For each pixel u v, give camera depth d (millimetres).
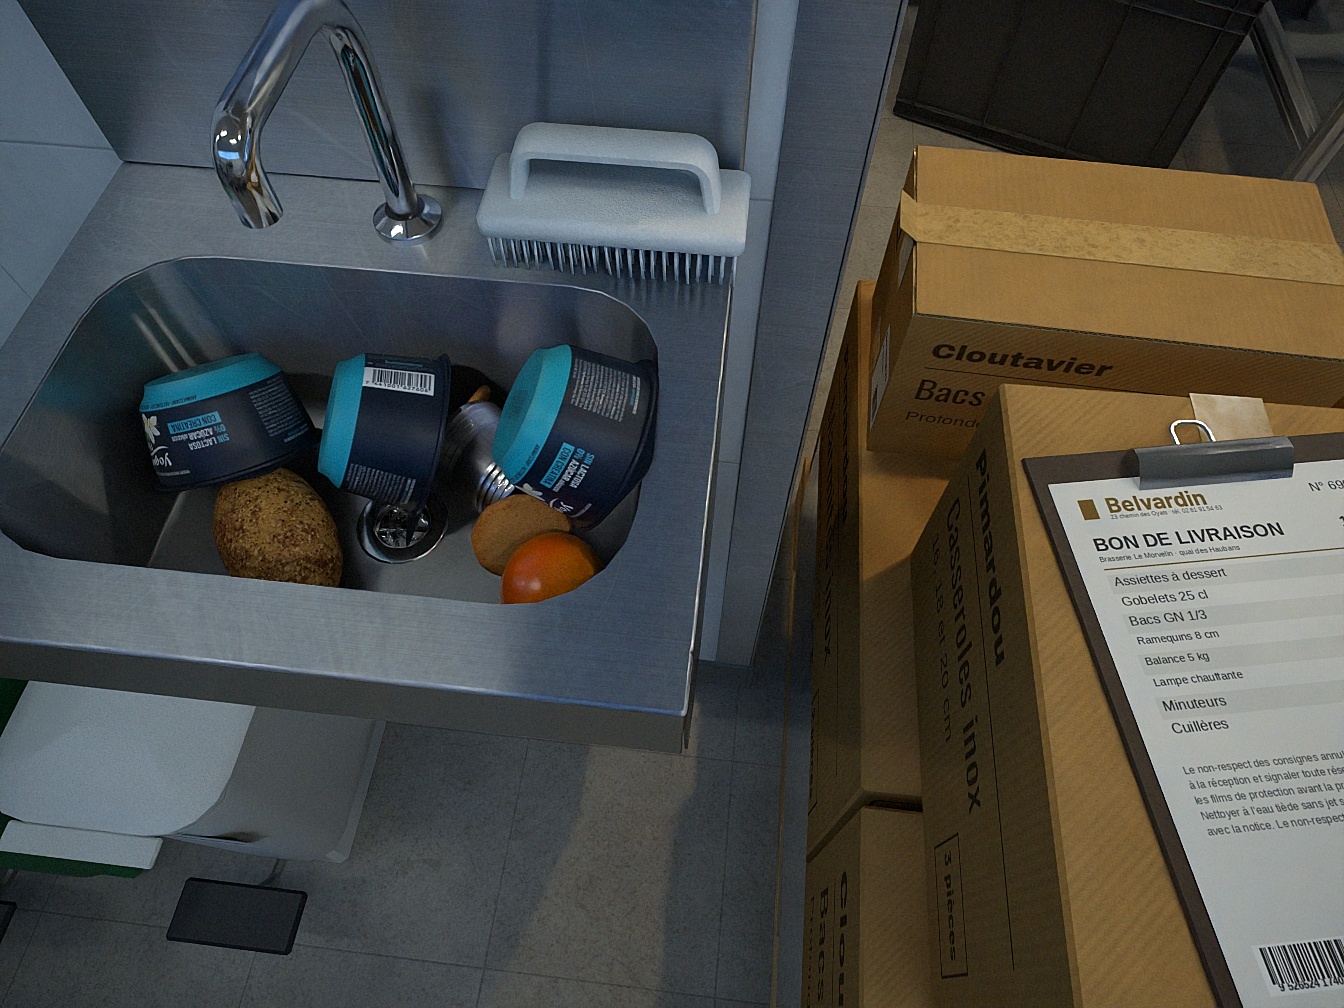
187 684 430
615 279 505
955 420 812
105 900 1159
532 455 448
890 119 1992
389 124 466
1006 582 544
